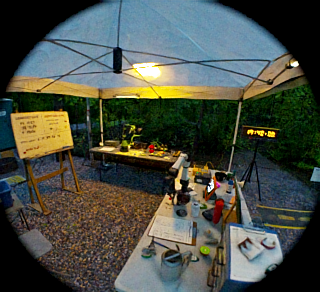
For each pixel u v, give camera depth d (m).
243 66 1.578
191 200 1.345
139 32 1.747
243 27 0.873
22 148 1.717
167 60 2.137
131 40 1.884
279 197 2.685
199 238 0.913
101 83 3.086
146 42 1.881
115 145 3.273
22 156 1.716
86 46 1.830
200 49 1.861
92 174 3.476
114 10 1.479
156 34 1.746
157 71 2.417
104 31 1.743
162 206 1.242
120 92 3.189
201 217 1.118
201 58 1.998
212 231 0.925
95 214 2.101
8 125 4.889
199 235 0.938
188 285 0.614
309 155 4.996
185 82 2.607
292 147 4.094
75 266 1.281
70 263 1.301
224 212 1.159
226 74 2.204
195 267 0.711
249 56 1.271
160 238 0.903
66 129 2.388
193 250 0.821
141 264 0.722
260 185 3.212
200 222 1.062
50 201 2.299
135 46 1.971
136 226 1.937
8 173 3.112
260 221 2.036
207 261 0.746
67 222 1.882
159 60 2.164
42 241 1.056
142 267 0.705
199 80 2.470
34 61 1.560
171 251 0.672
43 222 1.818
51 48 1.521
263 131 2.380
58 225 1.813
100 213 2.141
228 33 1.072
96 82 2.964
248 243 0.514
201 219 1.095
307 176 3.655
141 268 0.699
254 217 2.134
